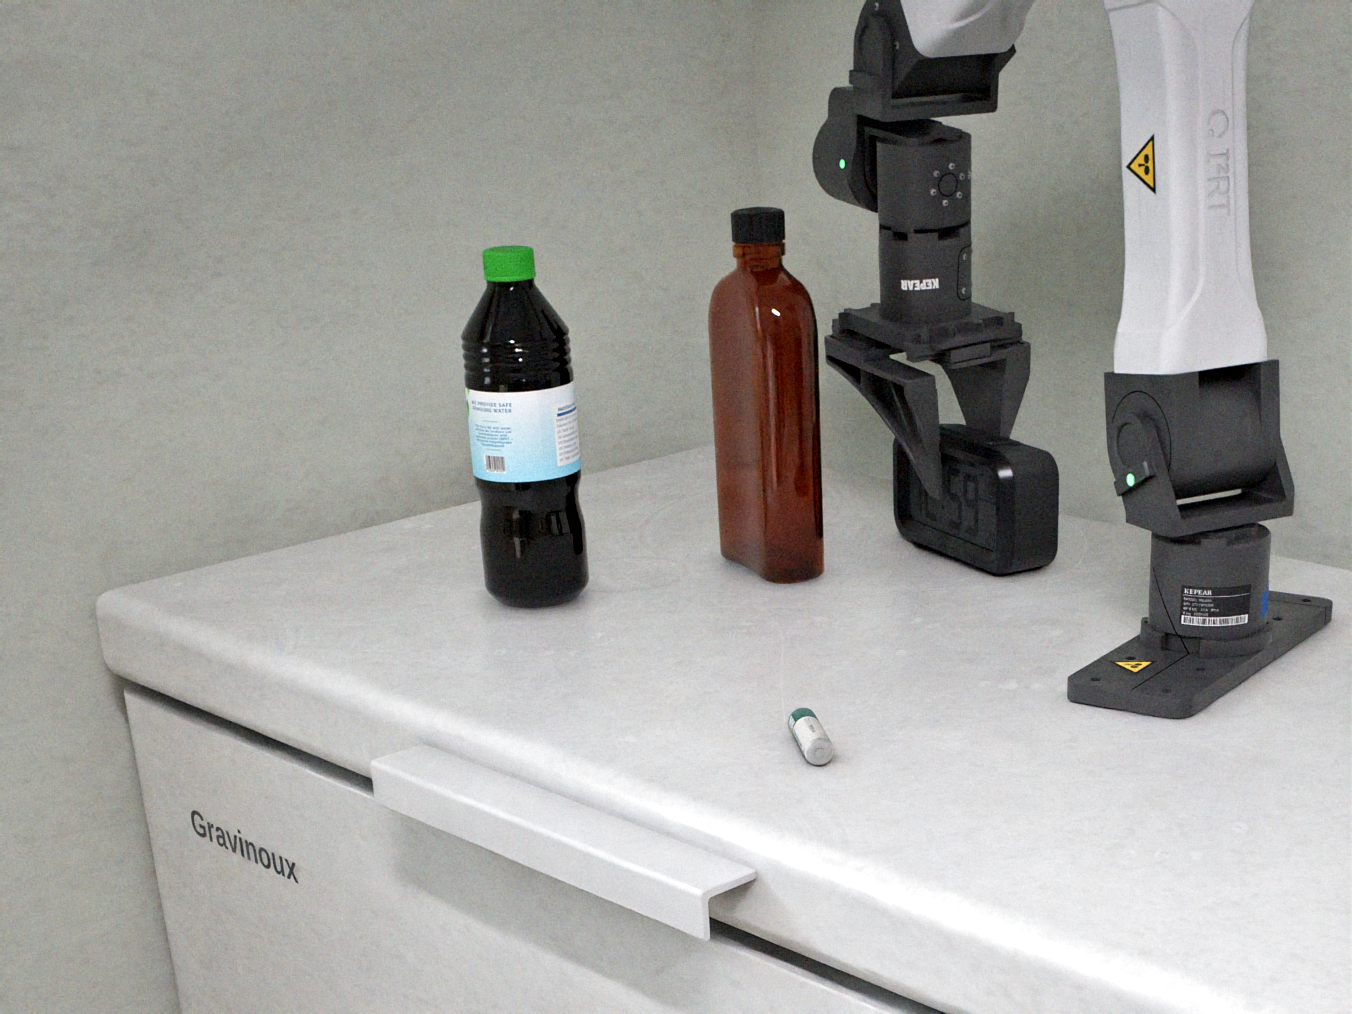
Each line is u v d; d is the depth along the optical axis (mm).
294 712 1252
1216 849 949
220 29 1392
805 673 1190
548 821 1056
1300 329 1426
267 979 1402
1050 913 896
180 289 1426
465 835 1099
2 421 1371
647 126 1643
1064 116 1504
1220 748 1061
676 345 1725
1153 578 1160
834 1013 992
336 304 1508
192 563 1491
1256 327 1117
